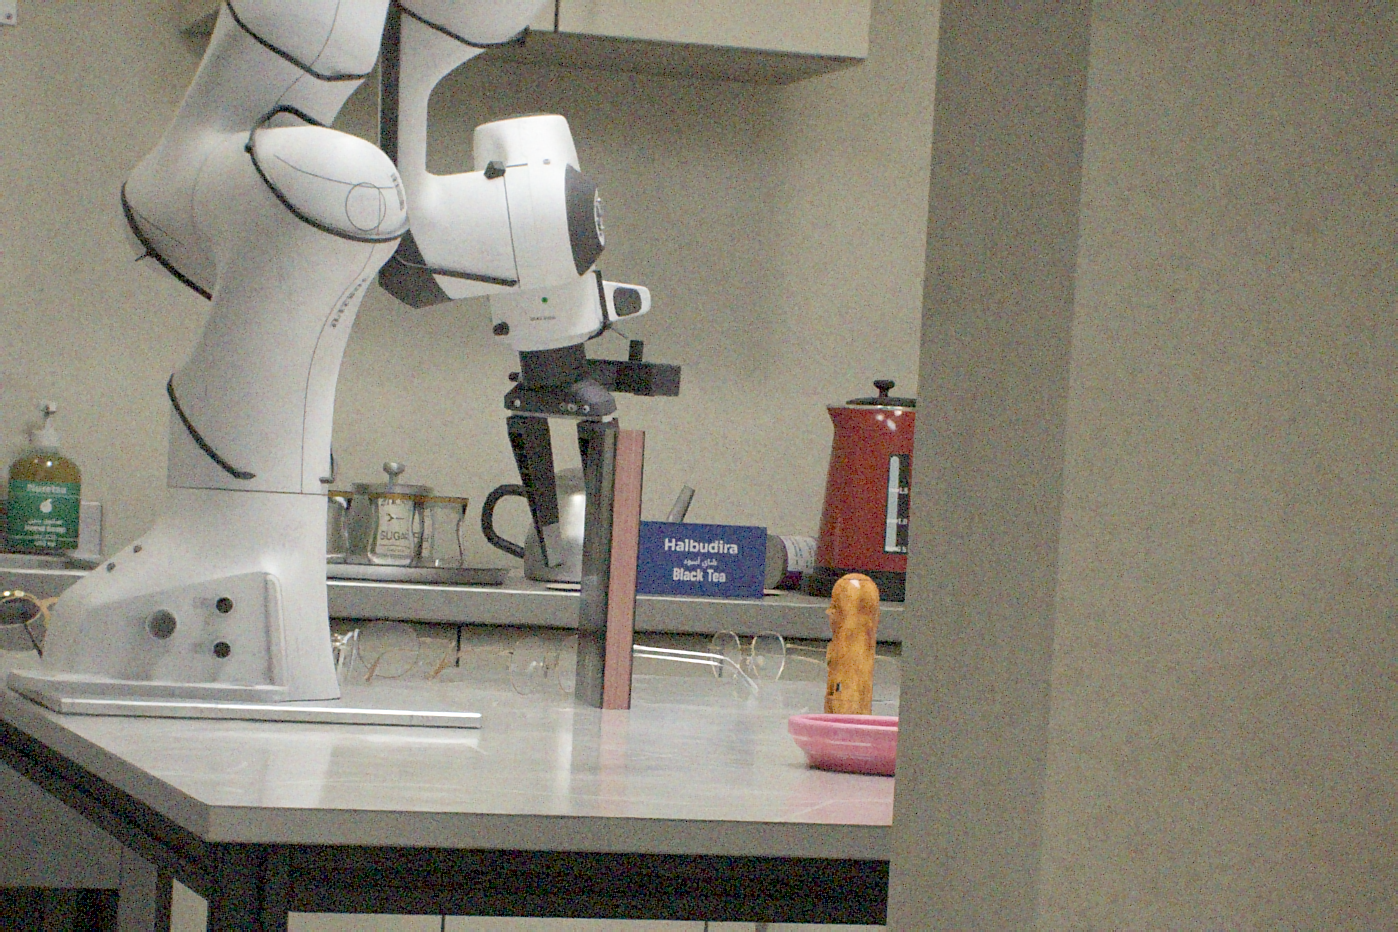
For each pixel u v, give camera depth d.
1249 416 1.347
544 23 4.142
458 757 2.344
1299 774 1.359
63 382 4.319
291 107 2.684
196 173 2.671
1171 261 1.336
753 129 4.525
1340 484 1.358
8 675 2.800
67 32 4.301
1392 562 1.365
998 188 1.400
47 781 2.563
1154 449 1.338
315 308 2.635
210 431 2.656
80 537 4.317
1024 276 1.372
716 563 4.071
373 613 3.866
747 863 2.015
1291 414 1.351
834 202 4.557
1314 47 1.346
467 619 3.892
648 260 4.498
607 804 2.058
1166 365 1.337
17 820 3.735
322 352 2.663
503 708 2.871
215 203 2.644
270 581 2.642
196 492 2.661
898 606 4.073
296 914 3.885
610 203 4.482
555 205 3.034
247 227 2.617
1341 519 1.358
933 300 1.459
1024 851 1.349
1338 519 1.358
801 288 4.551
